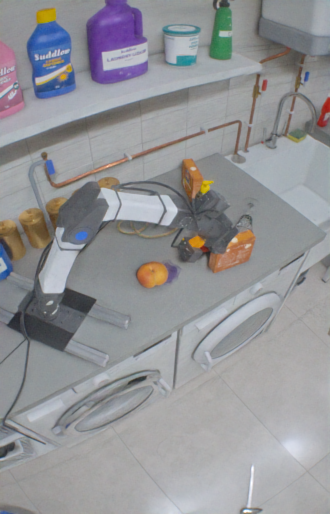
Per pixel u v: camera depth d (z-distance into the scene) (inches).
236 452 61.58
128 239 50.27
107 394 45.10
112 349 39.69
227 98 55.86
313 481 55.88
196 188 52.56
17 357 38.68
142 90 35.25
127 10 30.76
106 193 30.78
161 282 43.83
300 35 41.63
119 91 35.08
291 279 60.29
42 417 39.22
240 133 61.99
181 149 58.61
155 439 63.67
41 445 59.26
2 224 43.68
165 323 41.89
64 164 47.69
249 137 63.99
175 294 44.49
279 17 42.12
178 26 37.31
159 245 49.57
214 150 63.50
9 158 41.99
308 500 52.88
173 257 48.22
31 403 35.19
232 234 39.76
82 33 35.41
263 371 72.79
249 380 71.57
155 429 65.03
